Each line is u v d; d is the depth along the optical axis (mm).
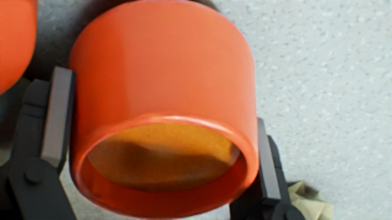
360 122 241
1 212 122
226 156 168
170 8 155
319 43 199
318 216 270
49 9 177
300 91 220
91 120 139
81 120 143
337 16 189
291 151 255
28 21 123
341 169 272
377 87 222
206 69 145
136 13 154
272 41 197
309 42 198
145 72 140
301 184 277
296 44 199
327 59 206
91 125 138
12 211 123
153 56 143
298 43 198
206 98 139
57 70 153
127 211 170
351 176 278
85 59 155
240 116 145
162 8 154
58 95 147
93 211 287
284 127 240
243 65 160
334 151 258
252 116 154
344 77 216
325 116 235
